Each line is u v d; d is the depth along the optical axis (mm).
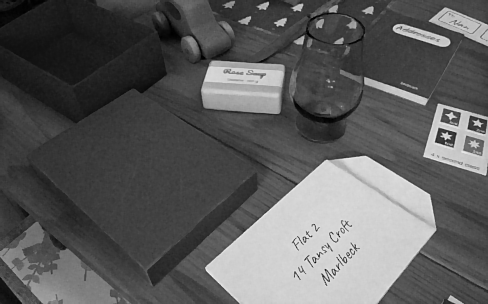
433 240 372
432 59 524
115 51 563
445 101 490
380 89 505
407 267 355
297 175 423
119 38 545
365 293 336
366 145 448
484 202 396
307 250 361
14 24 520
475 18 607
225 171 389
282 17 617
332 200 395
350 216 383
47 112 493
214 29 539
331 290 338
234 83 473
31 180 426
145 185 381
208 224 369
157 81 525
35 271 660
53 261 672
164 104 498
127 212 362
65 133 427
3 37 514
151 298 343
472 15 613
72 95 437
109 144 415
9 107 501
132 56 475
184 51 546
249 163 435
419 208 393
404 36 558
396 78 501
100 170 393
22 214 778
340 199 396
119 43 552
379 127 465
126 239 345
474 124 462
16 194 415
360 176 419
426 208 393
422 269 354
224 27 546
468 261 357
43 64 548
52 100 479
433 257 361
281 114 482
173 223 353
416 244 363
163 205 366
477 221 383
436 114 475
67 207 404
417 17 610
